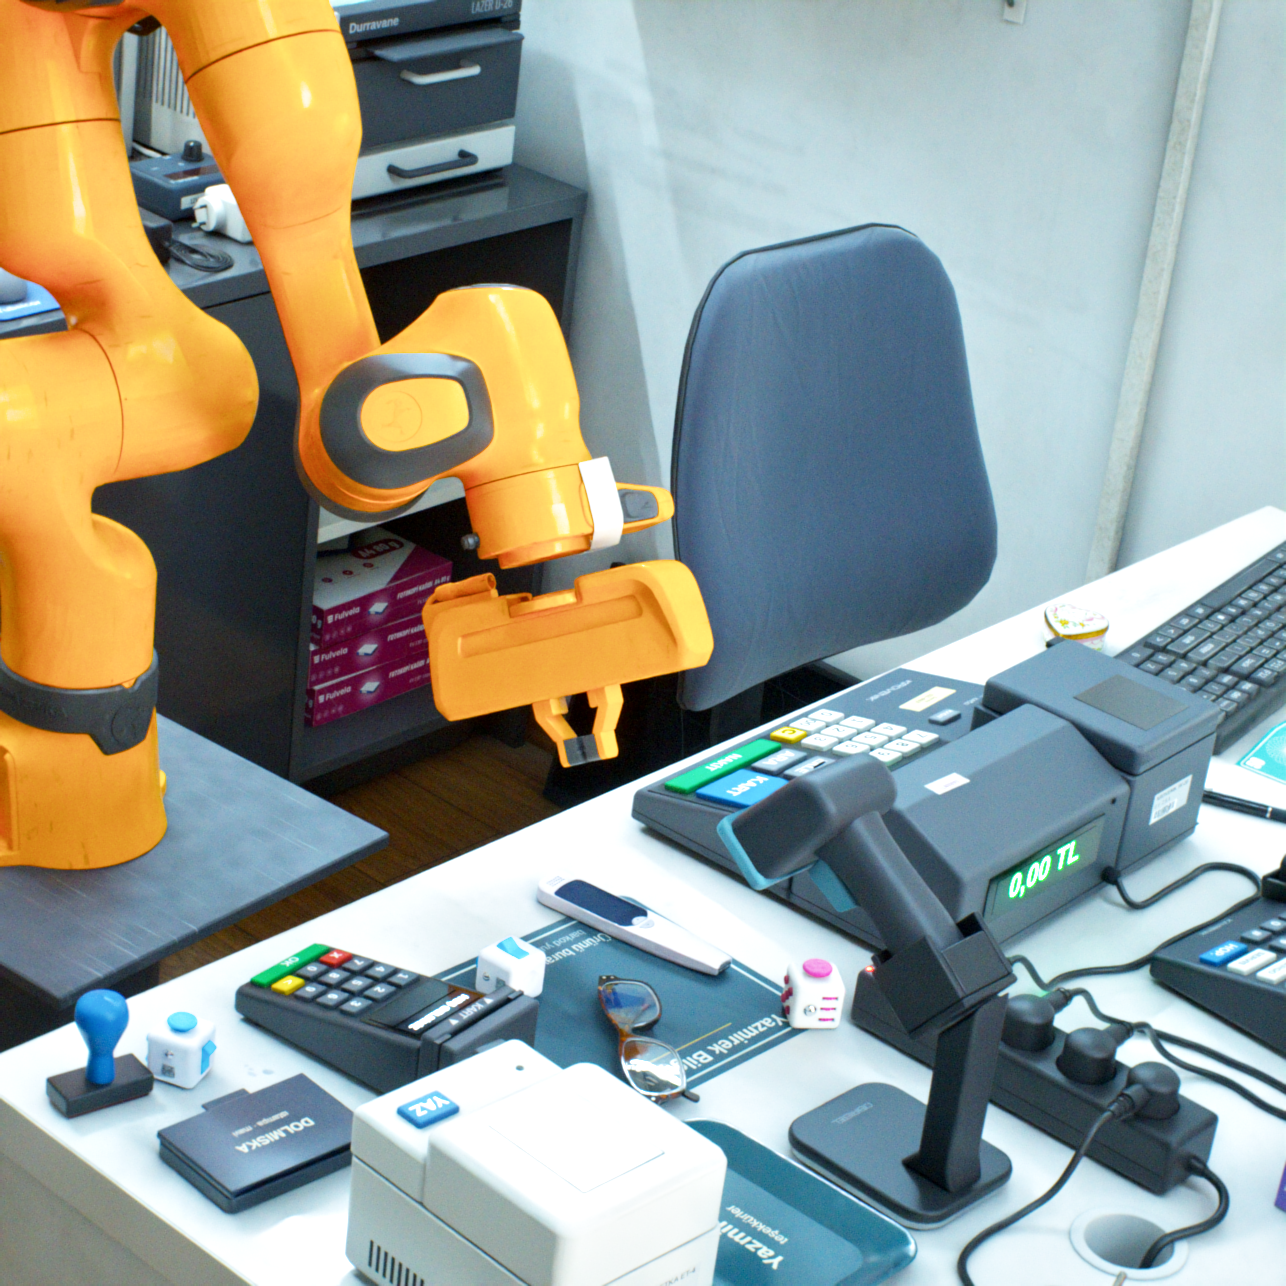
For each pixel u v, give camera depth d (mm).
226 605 3363
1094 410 3178
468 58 3445
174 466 2186
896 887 1806
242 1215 1760
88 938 2174
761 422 2743
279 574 3408
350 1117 1827
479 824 3677
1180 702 2231
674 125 3461
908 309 2848
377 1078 1875
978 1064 1802
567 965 2038
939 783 2080
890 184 3279
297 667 3489
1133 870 2222
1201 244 3038
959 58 3175
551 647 2073
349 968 1942
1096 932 2153
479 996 1903
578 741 2084
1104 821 2151
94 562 2162
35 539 2140
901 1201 1818
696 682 2724
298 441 2146
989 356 3251
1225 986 2051
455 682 2110
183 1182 1781
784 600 2790
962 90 3184
